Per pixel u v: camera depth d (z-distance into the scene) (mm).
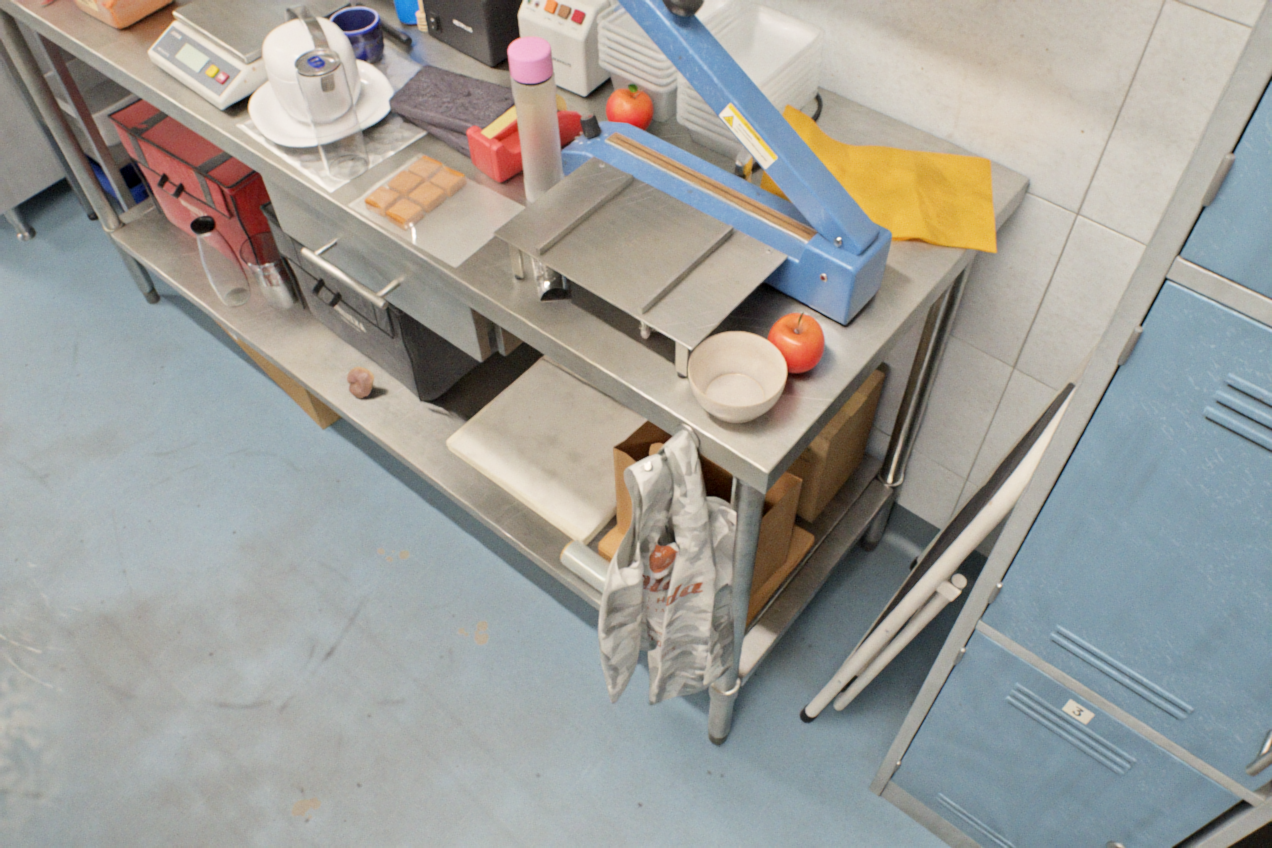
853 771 1712
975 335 1520
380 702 1803
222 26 1415
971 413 1634
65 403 2243
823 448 1569
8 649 1875
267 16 1428
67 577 1969
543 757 1738
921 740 1448
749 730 1760
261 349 2009
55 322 2399
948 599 1267
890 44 1294
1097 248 1285
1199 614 919
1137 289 748
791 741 1747
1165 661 991
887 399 1750
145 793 1706
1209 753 1036
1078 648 1071
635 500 1076
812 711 1714
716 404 999
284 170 1310
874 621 1783
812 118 1344
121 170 2556
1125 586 962
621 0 1046
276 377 2222
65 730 1776
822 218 1058
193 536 2023
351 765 1733
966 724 1333
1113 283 1302
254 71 1384
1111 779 1189
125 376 2288
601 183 1176
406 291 1322
